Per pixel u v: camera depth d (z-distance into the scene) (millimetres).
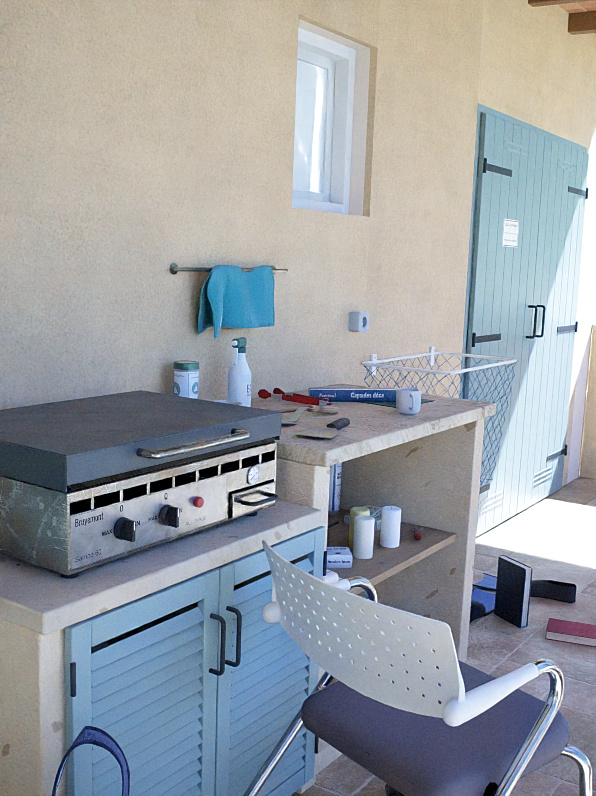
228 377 2645
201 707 1870
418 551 2812
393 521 2824
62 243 2174
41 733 1538
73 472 1567
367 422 2532
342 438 2294
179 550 1817
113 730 1660
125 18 2246
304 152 3227
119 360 2380
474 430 2943
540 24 4490
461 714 1496
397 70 3380
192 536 1911
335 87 3312
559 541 4534
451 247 3942
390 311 3558
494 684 1559
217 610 1869
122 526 1674
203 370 2667
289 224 2932
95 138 2217
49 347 2181
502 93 4200
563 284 5145
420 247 3702
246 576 1940
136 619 1667
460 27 3766
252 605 1980
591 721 2726
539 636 3353
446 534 2999
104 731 1509
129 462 1679
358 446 2257
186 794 1871
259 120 2738
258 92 2717
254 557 1955
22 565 1692
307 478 2176
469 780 1642
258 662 2032
